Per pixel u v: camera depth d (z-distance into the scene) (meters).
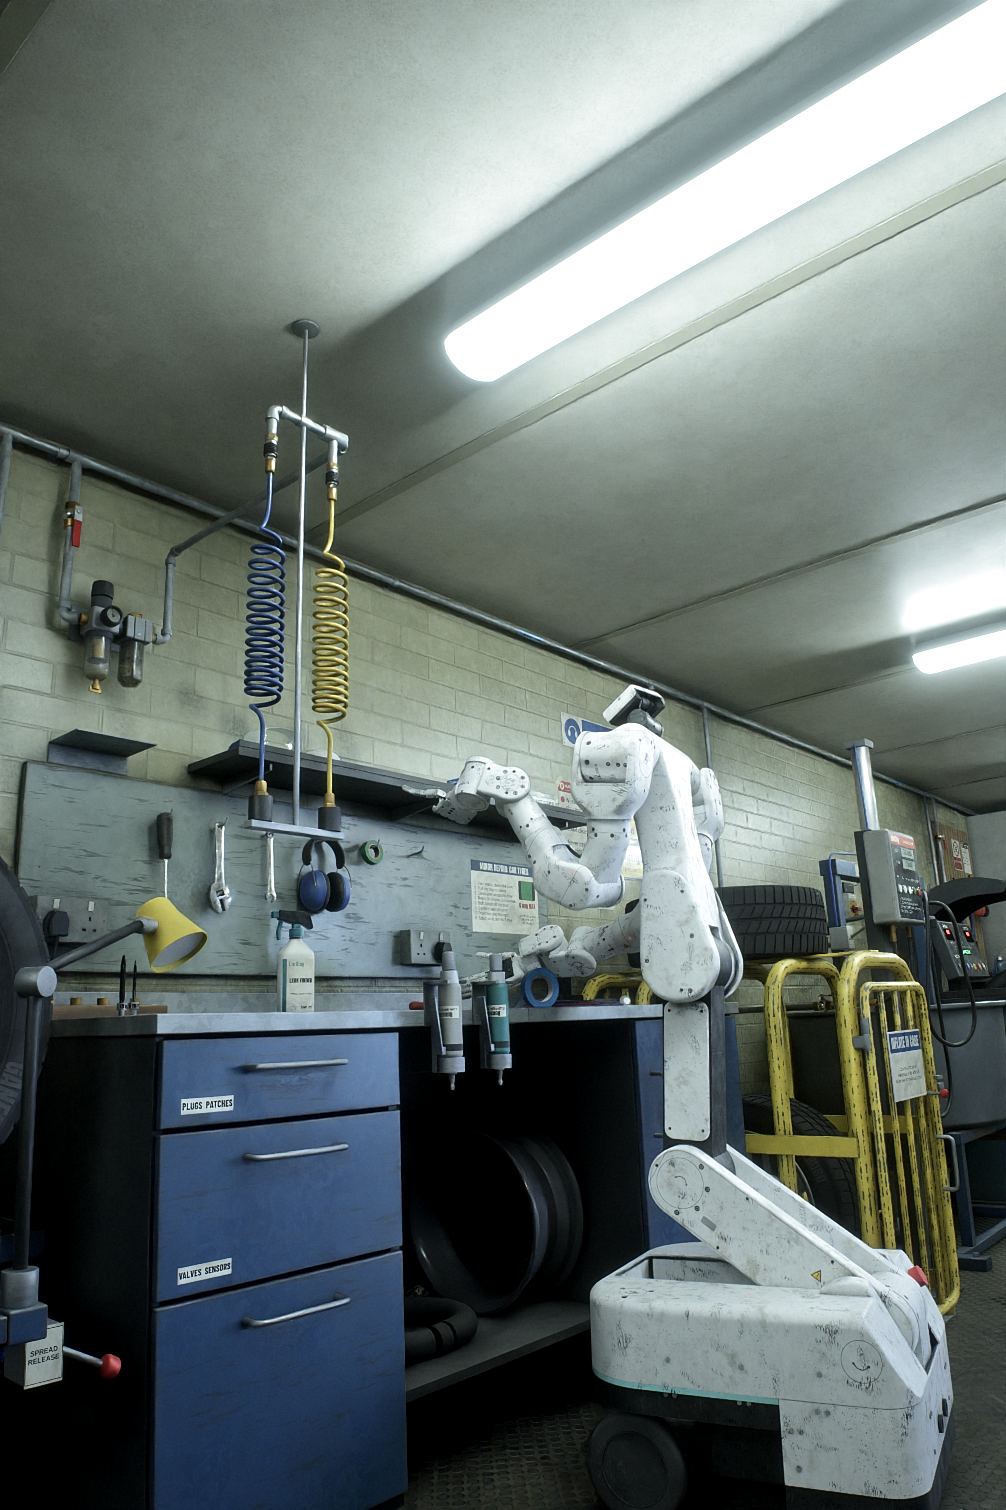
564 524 2.709
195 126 1.446
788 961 2.847
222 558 2.512
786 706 4.394
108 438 2.218
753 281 1.821
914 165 1.564
